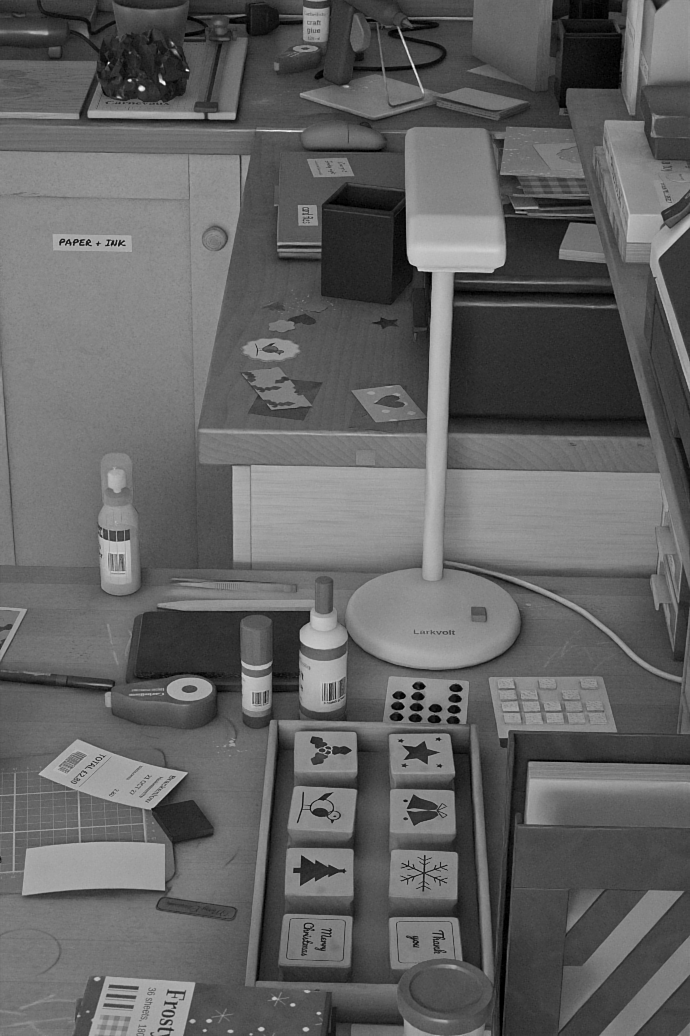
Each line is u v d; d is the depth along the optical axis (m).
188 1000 1.293
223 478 3.079
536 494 1.995
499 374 1.951
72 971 1.474
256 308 2.234
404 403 2.018
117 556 1.923
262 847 1.555
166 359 3.002
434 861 1.537
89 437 3.062
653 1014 1.156
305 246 2.357
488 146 1.688
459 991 1.070
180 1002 1.291
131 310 2.968
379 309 2.235
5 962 1.482
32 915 1.529
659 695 1.803
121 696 1.751
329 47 2.944
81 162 2.861
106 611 1.920
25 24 3.065
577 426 1.979
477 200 1.555
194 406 3.028
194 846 1.605
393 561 2.032
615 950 1.219
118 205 2.896
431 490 1.889
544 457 1.970
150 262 2.934
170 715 1.745
